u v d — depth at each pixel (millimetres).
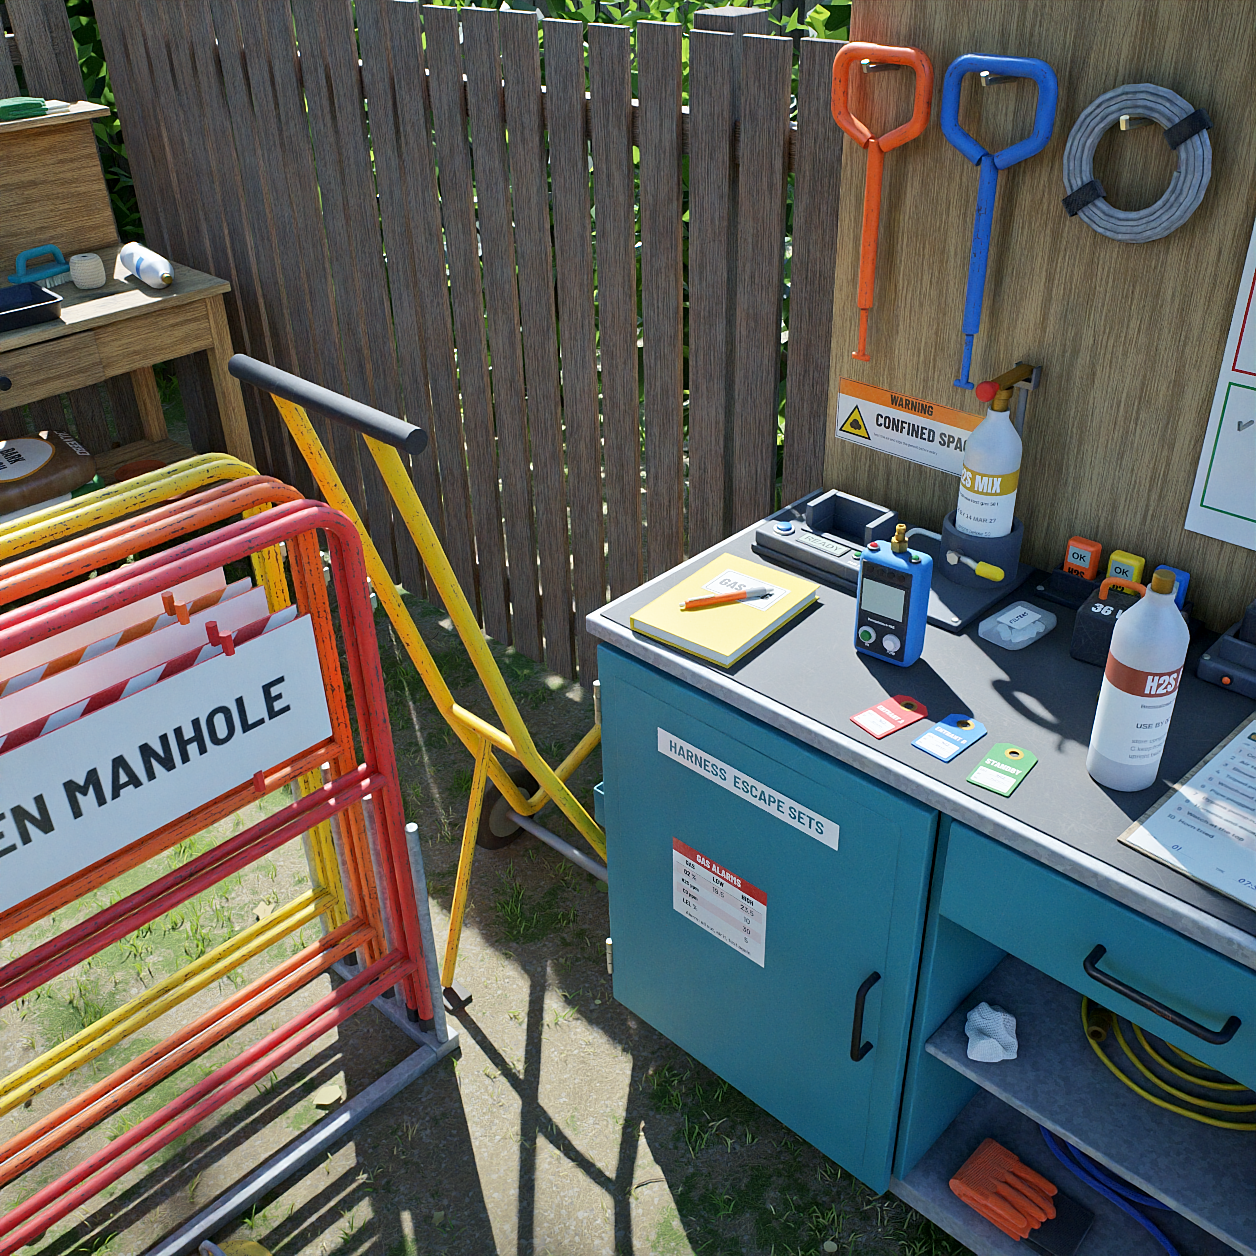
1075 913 1332
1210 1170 1471
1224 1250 1680
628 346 2438
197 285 3100
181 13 3065
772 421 2256
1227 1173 1467
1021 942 1403
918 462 1884
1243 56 1370
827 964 1660
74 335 2898
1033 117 1557
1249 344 1480
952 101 1577
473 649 1850
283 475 3651
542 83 3520
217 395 3274
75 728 1482
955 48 1592
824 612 1722
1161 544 1664
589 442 2634
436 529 3190
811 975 1694
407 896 2005
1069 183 1521
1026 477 1766
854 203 1784
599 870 2399
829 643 1656
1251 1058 1248
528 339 2641
